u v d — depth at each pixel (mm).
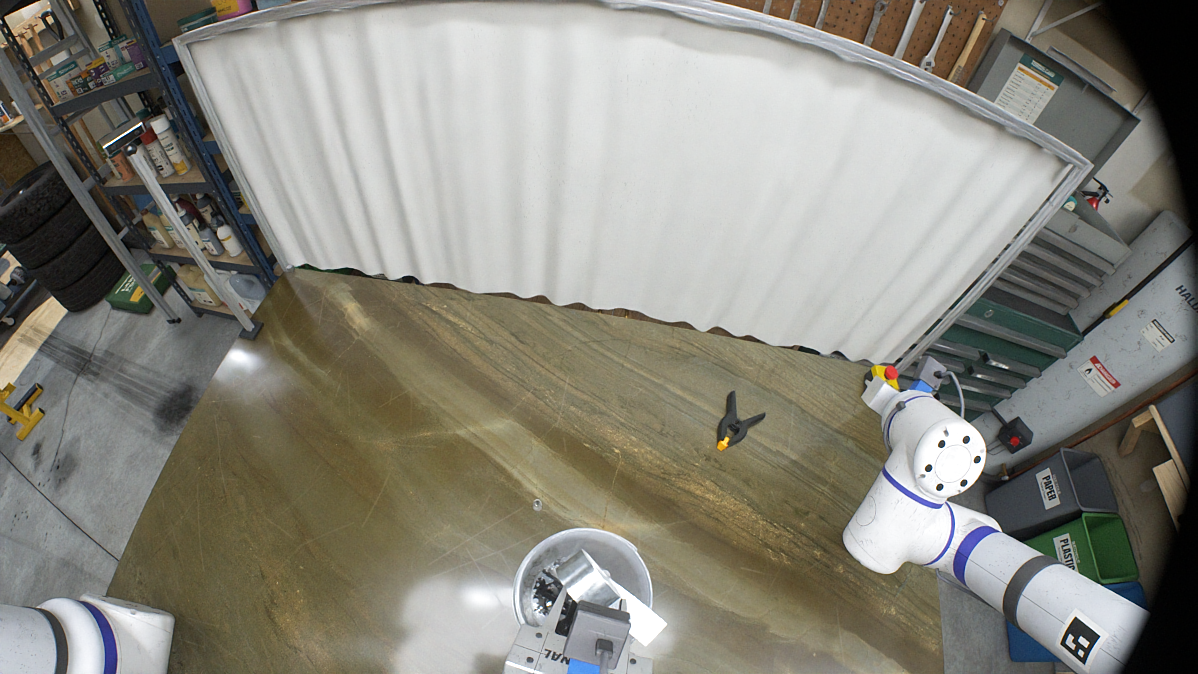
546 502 792
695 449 856
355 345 1002
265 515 742
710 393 937
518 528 760
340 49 624
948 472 354
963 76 717
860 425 880
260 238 1570
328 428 868
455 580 698
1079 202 719
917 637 575
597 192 814
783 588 675
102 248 1987
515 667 285
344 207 949
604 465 837
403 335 1022
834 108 542
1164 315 571
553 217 879
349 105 721
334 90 693
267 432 854
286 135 799
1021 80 631
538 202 860
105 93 836
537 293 1100
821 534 732
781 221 754
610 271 968
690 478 819
